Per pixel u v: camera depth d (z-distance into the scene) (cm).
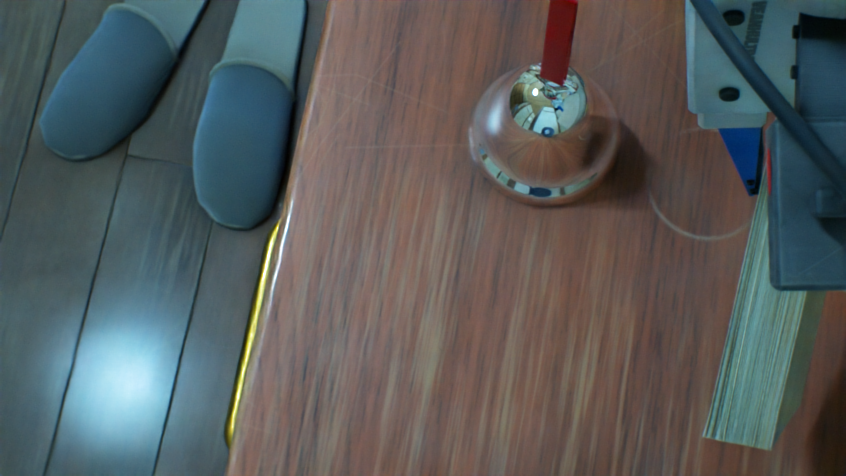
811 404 68.7
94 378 158.7
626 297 70.4
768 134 41.0
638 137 72.7
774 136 40.1
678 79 73.5
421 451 68.4
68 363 159.2
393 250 71.2
